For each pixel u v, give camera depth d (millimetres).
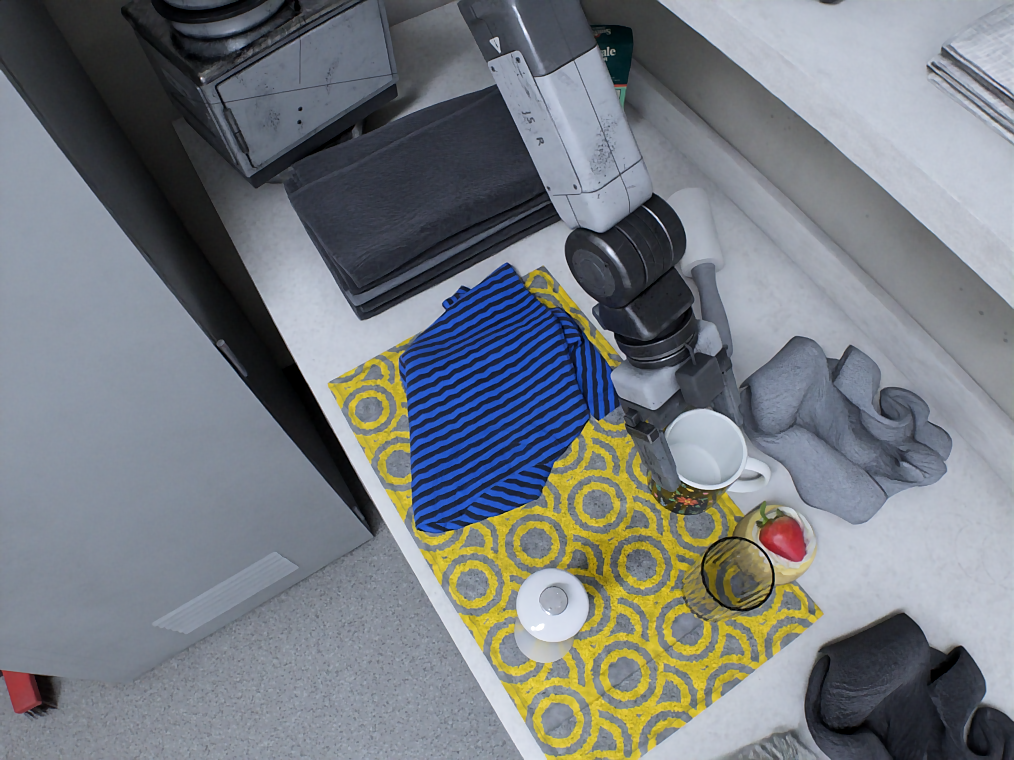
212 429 874
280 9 731
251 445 959
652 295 535
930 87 341
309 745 1392
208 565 1190
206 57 696
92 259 569
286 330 816
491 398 750
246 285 1394
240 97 736
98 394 701
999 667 620
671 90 914
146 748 1387
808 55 352
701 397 555
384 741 1395
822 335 798
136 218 662
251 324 1498
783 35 360
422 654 1477
